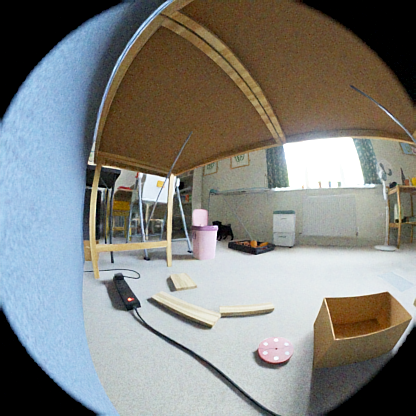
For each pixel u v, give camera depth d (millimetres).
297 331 257
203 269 908
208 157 741
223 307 437
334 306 234
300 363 130
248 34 81
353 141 1037
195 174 3067
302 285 563
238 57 152
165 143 569
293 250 1402
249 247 1386
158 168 837
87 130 222
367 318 127
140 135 473
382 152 700
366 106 111
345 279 472
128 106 286
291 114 319
